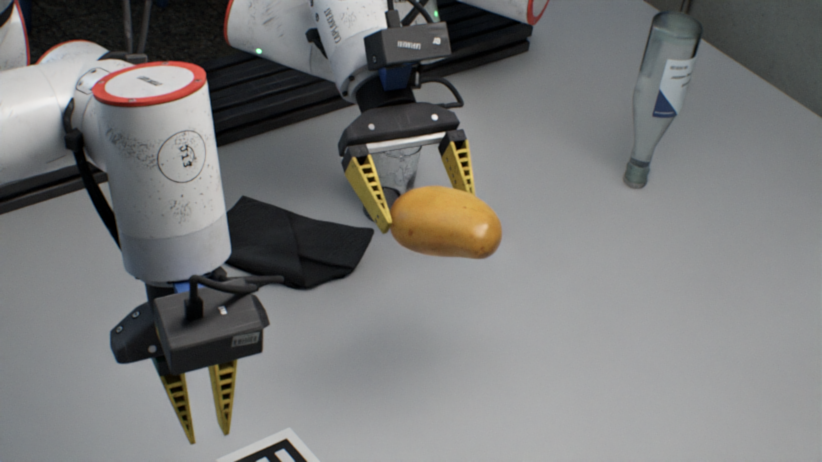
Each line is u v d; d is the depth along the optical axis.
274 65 1.853
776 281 1.710
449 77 1.966
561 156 1.853
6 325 1.475
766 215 1.814
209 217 1.039
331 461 1.391
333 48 1.407
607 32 2.124
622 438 1.470
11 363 1.434
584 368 1.545
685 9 3.093
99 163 1.046
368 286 1.601
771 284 1.704
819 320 1.664
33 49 3.524
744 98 2.030
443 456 1.417
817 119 2.013
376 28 1.395
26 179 1.603
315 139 1.808
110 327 1.494
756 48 2.983
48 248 1.577
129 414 1.403
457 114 1.897
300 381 1.471
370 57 1.338
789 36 2.907
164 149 1.000
